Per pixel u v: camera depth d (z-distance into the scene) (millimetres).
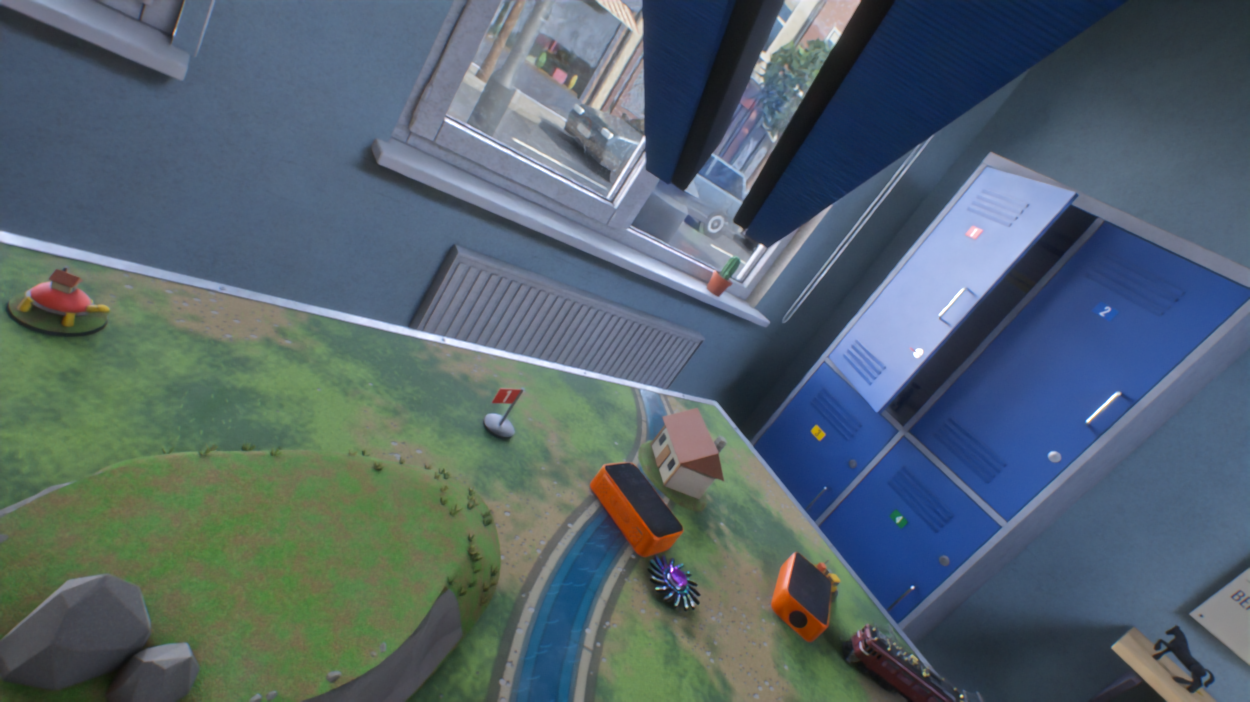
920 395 2304
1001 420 1707
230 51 1113
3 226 1109
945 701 695
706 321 2278
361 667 346
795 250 2291
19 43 978
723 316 2310
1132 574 1772
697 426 835
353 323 697
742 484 961
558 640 499
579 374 939
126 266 558
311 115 1239
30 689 258
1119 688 1576
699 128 56
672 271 2027
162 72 1017
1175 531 1727
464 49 1333
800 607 705
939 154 2347
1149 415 1583
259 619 335
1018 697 1898
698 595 643
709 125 55
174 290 570
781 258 2329
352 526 420
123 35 981
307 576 371
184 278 590
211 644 312
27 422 392
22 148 1057
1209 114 1883
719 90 51
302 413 538
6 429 381
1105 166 2052
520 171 1574
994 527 1661
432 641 418
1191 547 1696
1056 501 1700
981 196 1851
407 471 497
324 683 328
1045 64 2265
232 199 1262
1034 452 1633
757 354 2585
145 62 999
